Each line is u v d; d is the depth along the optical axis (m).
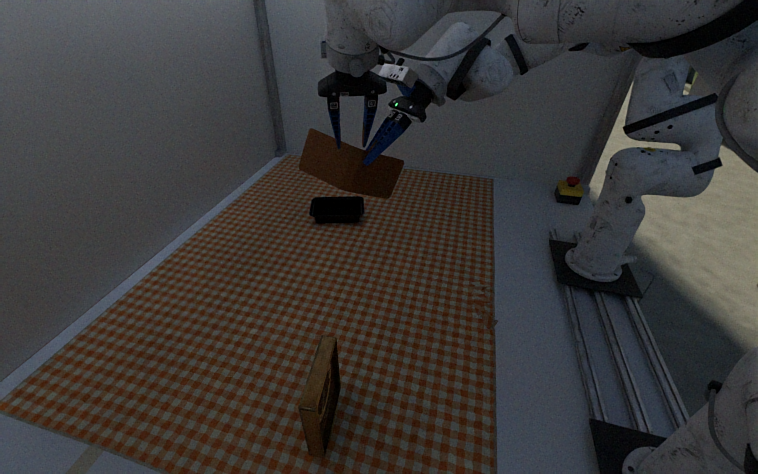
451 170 1.389
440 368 0.687
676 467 0.434
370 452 0.565
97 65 0.752
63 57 0.688
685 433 0.429
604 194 0.773
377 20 0.376
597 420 0.578
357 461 0.555
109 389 0.658
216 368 0.691
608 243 0.798
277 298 0.843
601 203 0.784
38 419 0.614
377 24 0.379
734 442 0.372
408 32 0.371
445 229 1.070
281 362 0.701
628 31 0.277
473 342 0.735
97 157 0.784
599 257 0.825
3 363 0.674
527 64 0.714
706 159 0.671
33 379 0.676
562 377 0.670
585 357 0.681
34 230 0.688
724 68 0.321
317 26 1.230
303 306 0.821
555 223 1.092
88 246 0.797
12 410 0.627
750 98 0.241
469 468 0.546
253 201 1.218
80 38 0.712
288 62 1.333
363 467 0.548
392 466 0.549
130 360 0.708
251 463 0.554
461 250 0.986
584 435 0.584
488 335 0.749
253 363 0.700
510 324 0.774
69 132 0.720
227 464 0.553
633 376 0.648
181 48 0.957
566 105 1.146
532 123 1.206
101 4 0.740
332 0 0.413
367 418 0.610
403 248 0.996
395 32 0.374
